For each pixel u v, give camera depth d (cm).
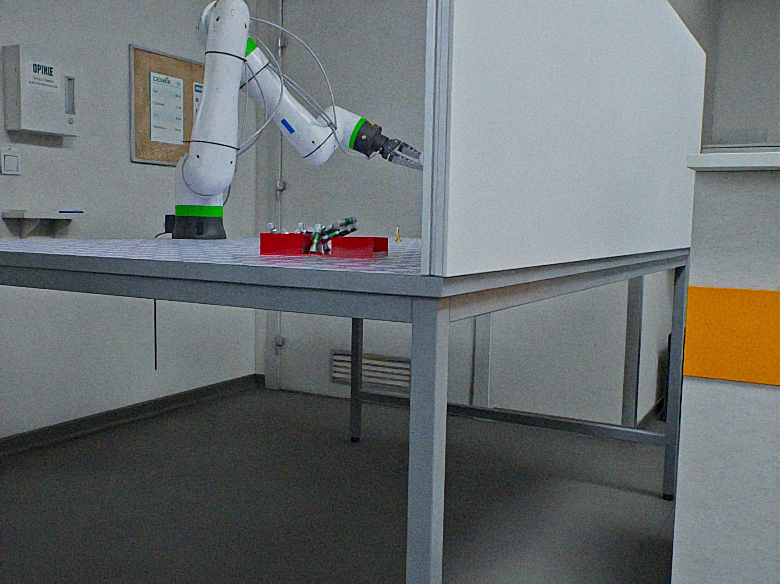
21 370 300.0
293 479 275.2
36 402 306.7
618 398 332.0
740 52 483.5
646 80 176.7
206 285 111.1
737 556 154.1
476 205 97.3
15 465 284.2
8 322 293.8
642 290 326.4
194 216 220.3
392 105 373.6
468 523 238.3
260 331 422.4
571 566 209.8
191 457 297.9
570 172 130.8
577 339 338.7
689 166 143.6
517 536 229.2
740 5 481.5
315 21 390.9
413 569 97.6
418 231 372.0
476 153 96.3
